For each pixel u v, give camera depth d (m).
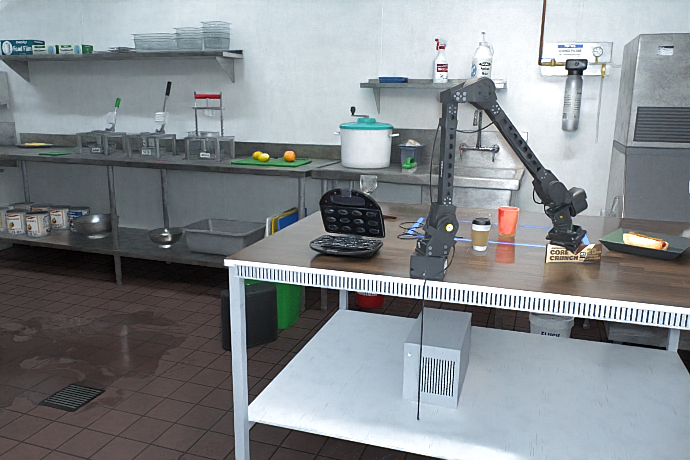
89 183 4.828
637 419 2.024
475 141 3.686
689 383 2.288
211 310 3.642
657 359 2.498
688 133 2.767
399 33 3.737
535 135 3.595
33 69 4.771
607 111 3.434
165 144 4.473
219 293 3.959
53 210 4.588
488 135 3.652
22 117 4.917
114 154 4.214
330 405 2.092
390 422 1.987
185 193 4.536
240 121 4.246
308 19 3.916
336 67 3.922
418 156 3.643
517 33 3.506
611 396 2.180
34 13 4.650
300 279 1.745
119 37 4.435
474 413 2.050
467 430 1.944
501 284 1.622
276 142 4.186
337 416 2.020
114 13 4.405
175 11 4.232
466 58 3.633
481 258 1.885
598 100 3.437
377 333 2.738
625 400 2.152
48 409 2.474
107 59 4.395
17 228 4.442
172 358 2.970
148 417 2.422
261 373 2.820
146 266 4.565
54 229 4.628
